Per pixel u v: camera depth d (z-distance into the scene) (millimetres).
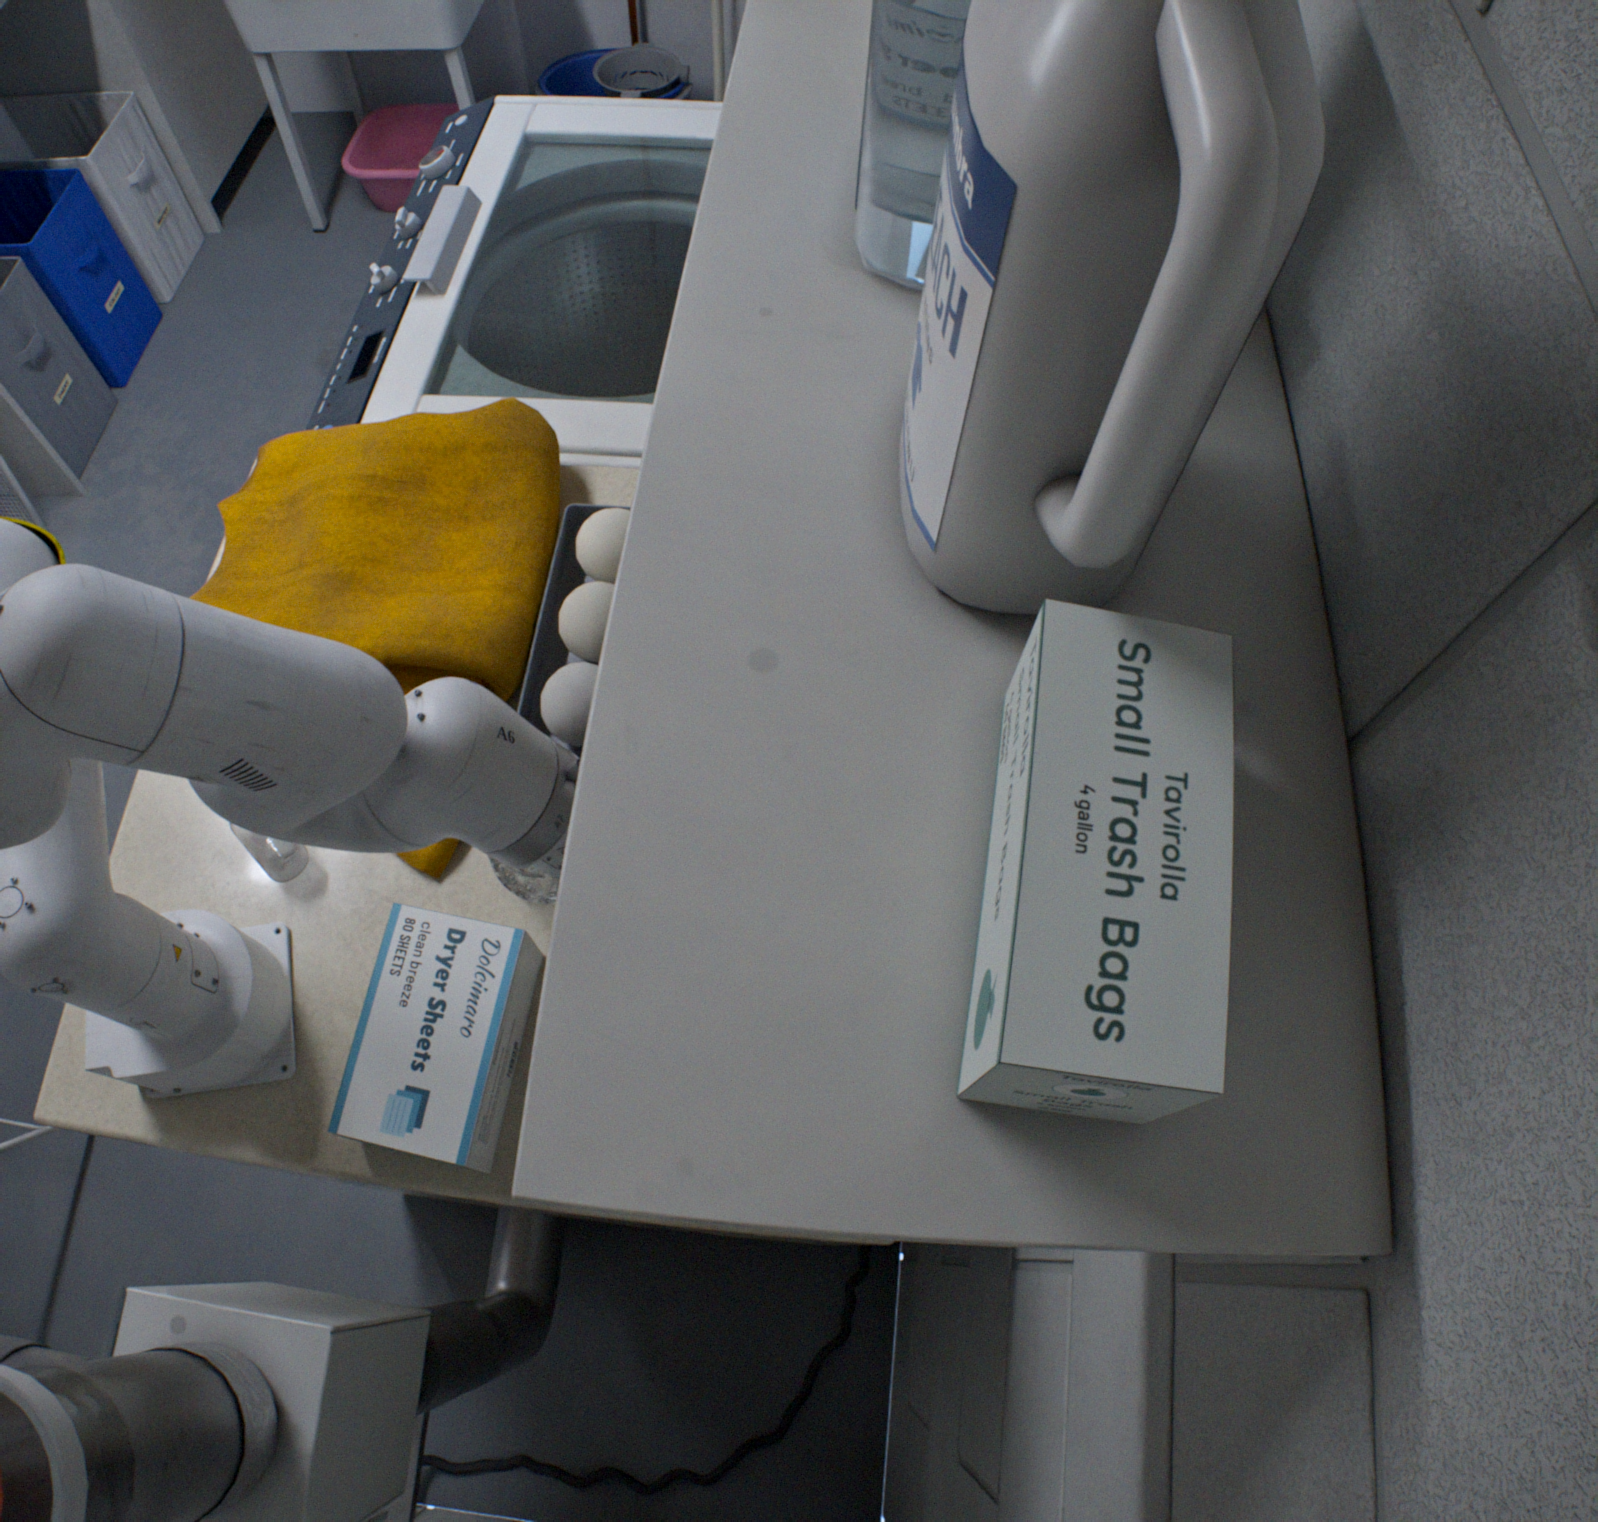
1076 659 338
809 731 404
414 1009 753
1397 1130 345
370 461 961
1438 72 350
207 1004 724
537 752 597
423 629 875
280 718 456
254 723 446
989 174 267
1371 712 397
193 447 2274
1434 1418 296
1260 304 286
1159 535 447
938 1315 1229
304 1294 782
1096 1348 637
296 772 476
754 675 413
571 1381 1549
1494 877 307
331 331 2426
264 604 947
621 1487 1487
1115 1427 579
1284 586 439
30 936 553
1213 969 298
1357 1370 344
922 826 390
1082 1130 347
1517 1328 266
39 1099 778
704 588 428
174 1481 477
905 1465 1324
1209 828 316
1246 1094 352
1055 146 245
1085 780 321
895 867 383
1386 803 379
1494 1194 287
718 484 450
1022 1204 337
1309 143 243
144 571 2133
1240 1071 356
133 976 630
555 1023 357
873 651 419
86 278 2139
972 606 429
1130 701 333
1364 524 409
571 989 362
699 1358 1570
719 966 367
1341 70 430
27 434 2019
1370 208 405
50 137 2285
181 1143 770
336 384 1164
